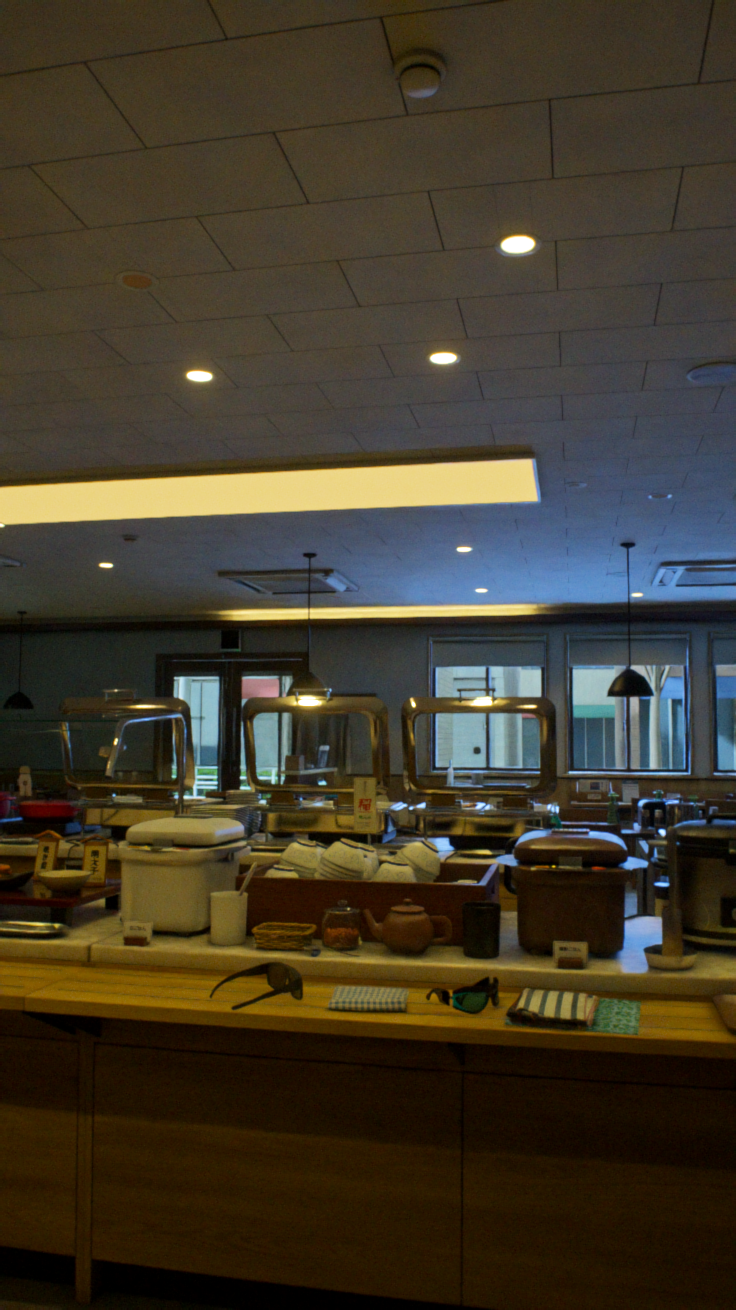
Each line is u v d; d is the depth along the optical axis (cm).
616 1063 196.7
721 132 211.7
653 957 201.4
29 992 197.8
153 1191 213.9
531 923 213.9
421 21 179.6
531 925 213.9
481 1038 176.3
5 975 211.7
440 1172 201.9
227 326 316.7
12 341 328.4
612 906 210.9
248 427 419.4
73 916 257.2
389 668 994.1
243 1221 209.3
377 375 358.8
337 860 234.3
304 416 404.8
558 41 184.4
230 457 464.0
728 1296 188.6
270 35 183.6
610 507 555.9
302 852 249.7
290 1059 210.5
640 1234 192.9
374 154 222.1
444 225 253.2
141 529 622.9
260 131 213.7
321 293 292.8
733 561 711.9
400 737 986.0
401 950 213.3
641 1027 176.7
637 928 246.4
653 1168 193.5
